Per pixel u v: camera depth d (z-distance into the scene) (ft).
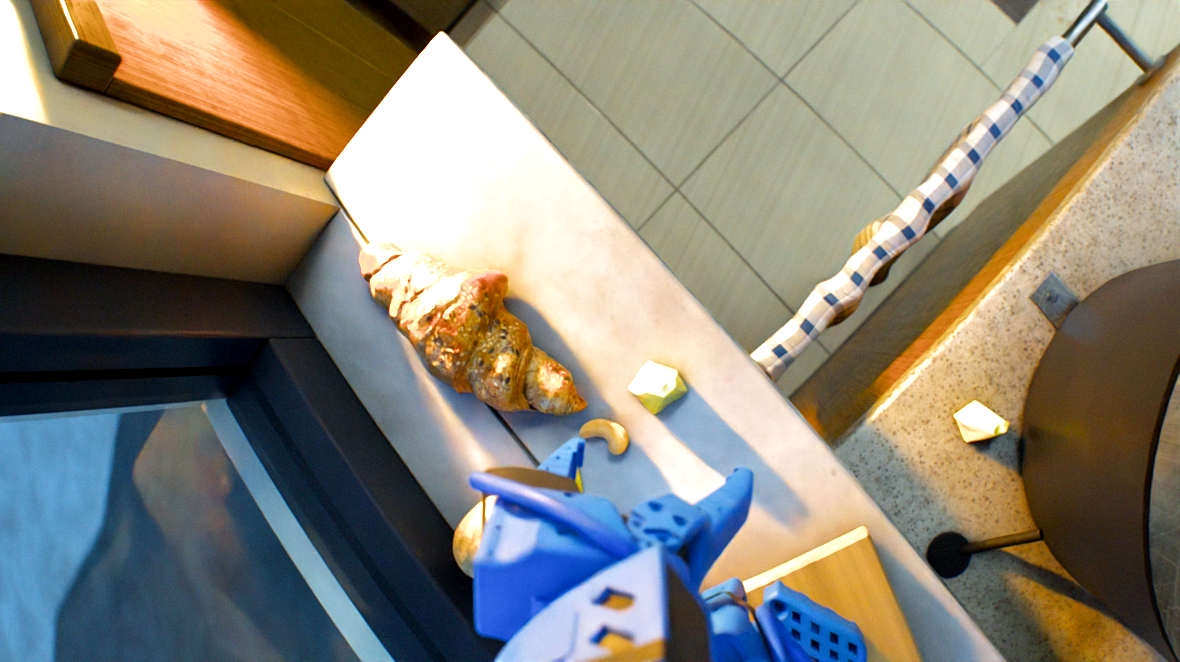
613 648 0.487
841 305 1.678
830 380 2.770
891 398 1.338
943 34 3.801
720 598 0.887
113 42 0.860
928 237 3.820
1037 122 3.609
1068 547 1.015
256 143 1.225
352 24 3.122
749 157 4.176
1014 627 1.225
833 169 4.011
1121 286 1.047
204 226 1.100
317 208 1.320
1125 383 0.824
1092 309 1.086
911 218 1.626
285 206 1.238
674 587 0.530
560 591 0.604
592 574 0.594
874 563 0.981
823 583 1.004
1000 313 1.268
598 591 0.550
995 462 1.260
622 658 0.454
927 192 1.611
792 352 1.710
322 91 1.783
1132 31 3.390
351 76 2.224
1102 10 1.471
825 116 4.034
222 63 1.299
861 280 1.658
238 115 1.178
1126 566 0.762
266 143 1.247
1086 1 3.489
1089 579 0.959
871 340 2.678
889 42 3.912
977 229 2.503
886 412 1.338
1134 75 3.391
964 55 3.763
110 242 0.945
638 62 4.420
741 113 4.198
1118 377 0.852
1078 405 0.967
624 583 0.539
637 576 0.536
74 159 0.785
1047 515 1.094
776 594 0.979
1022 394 1.248
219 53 1.326
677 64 4.336
